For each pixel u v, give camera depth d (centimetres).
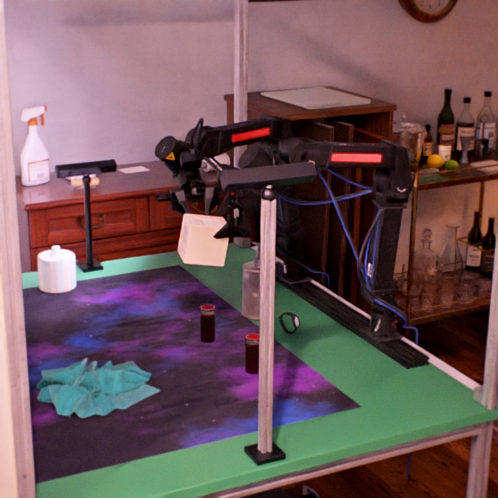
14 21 361.3
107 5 375.4
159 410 209.3
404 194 227.6
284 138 257.5
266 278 180.2
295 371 227.5
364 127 405.3
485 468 216.6
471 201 484.8
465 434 210.9
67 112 379.8
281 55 415.0
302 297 269.7
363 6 426.6
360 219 410.3
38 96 373.0
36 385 219.6
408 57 444.5
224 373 226.2
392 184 225.7
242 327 251.1
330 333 248.3
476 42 459.5
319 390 218.7
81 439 197.6
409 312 423.2
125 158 395.9
